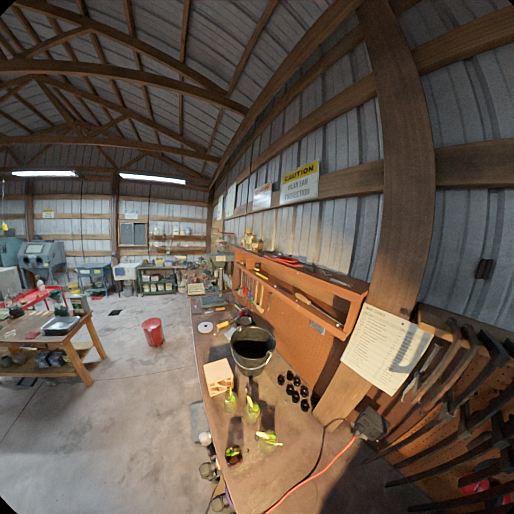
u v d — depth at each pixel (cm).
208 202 375.4
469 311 19.2
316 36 30.7
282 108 90.8
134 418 65.3
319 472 21.9
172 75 85.2
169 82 71.2
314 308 55.9
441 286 26.6
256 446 34.4
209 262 147.9
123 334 159.8
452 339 13.5
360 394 32.6
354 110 44.5
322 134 63.8
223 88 101.8
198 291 190.1
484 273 15.7
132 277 266.2
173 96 115.1
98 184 216.2
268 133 115.8
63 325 68.0
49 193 145.5
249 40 50.9
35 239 132.2
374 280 34.9
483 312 15.4
